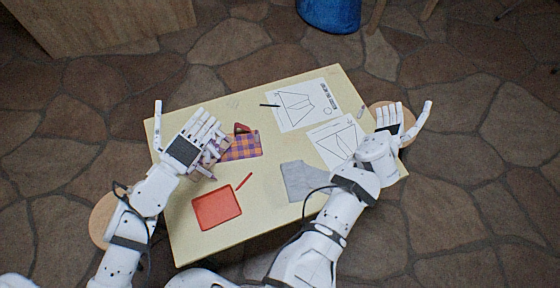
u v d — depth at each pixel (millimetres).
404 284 1501
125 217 704
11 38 2182
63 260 1503
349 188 653
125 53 2154
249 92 1334
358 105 1321
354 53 2227
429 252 1577
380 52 2241
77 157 1764
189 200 1096
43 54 2123
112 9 1964
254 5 2441
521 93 2101
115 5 1950
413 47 2278
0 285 447
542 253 1597
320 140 1226
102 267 683
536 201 1731
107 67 2088
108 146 1804
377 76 2131
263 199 1107
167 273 1489
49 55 2121
